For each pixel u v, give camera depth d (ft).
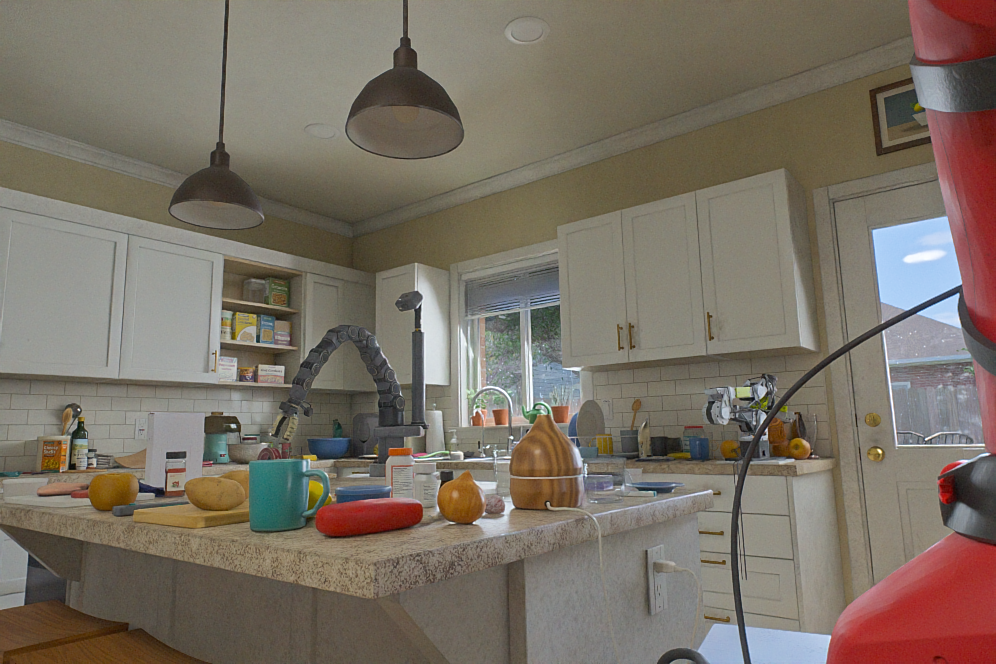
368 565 2.214
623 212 10.506
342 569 2.294
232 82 9.754
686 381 10.628
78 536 3.746
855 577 8.826
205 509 3.394
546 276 12.771
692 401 10.529
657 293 10.010
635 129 11.496
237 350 13.682
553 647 3.075
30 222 10.105
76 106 10.349
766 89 10.164
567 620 3.189
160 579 5.097
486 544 2.661
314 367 7.085
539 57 9.283
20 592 8.704
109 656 4.275
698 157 10.945
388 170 13.079
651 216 10.215
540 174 12.932
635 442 10.643
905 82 9.081
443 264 14.430
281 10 8.148
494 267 13.520
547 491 3.529
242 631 4.378
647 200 11.455
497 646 2.928
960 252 0.984
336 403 15.524
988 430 0.957
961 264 0.993
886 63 9.265
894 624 0.929
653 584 3.894
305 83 9.824
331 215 15.631
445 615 2.697
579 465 3.652
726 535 7.977
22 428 10.594
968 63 0.811
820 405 9.347
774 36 8.917
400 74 4.434
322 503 3.029
